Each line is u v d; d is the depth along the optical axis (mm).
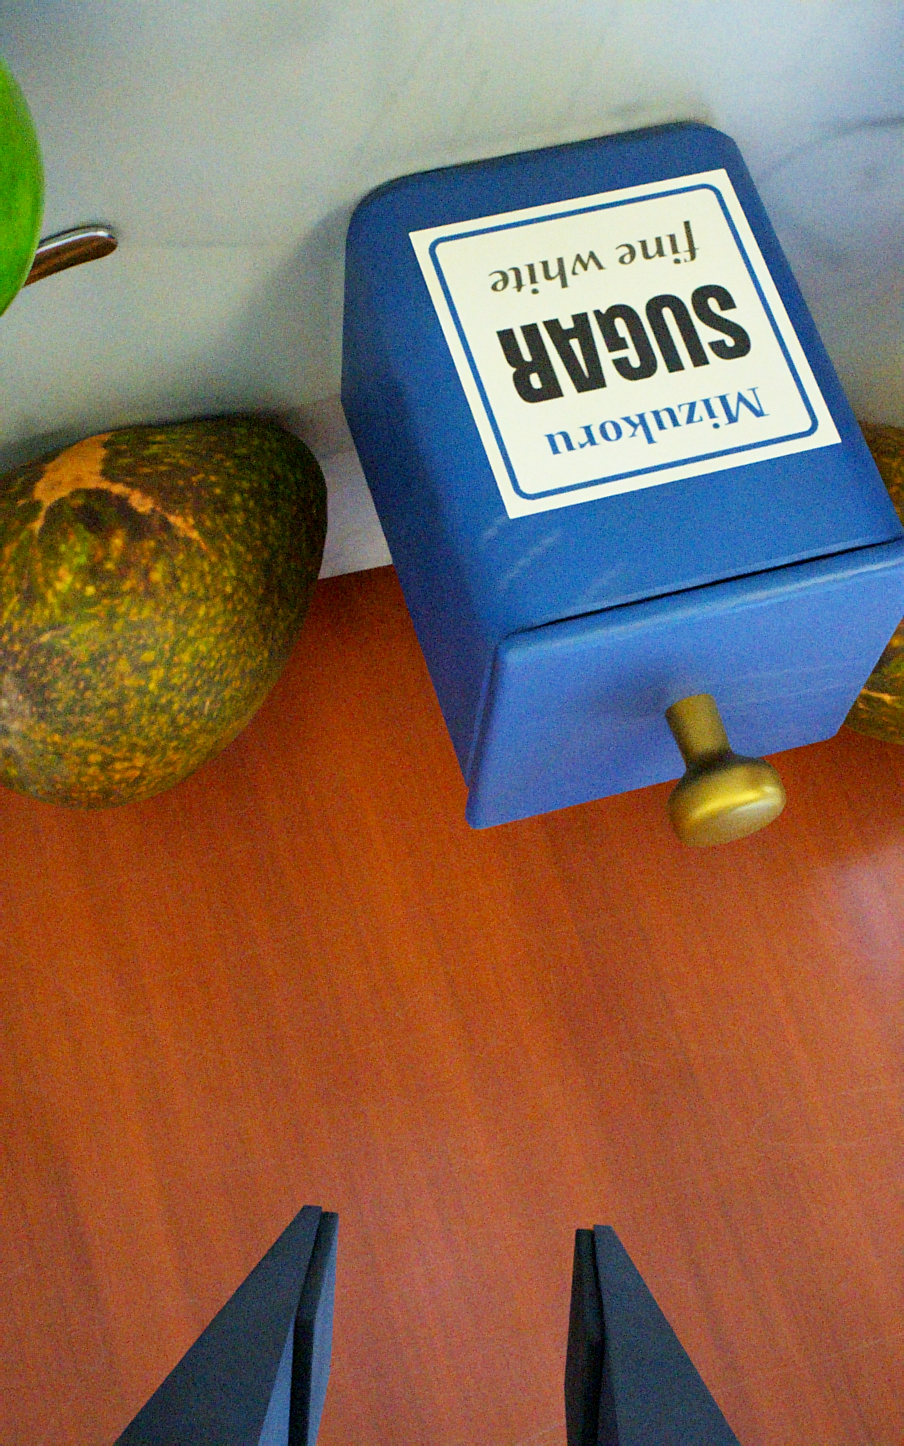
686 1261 513
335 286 431
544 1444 492
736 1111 530
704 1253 515
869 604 385
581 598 368
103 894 534
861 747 576
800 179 446
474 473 378
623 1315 219
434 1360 497
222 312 428
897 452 512
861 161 446
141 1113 513
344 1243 506
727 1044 537
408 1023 530
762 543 374
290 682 564
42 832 539
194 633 418
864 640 401
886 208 465
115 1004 523
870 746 576
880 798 570
